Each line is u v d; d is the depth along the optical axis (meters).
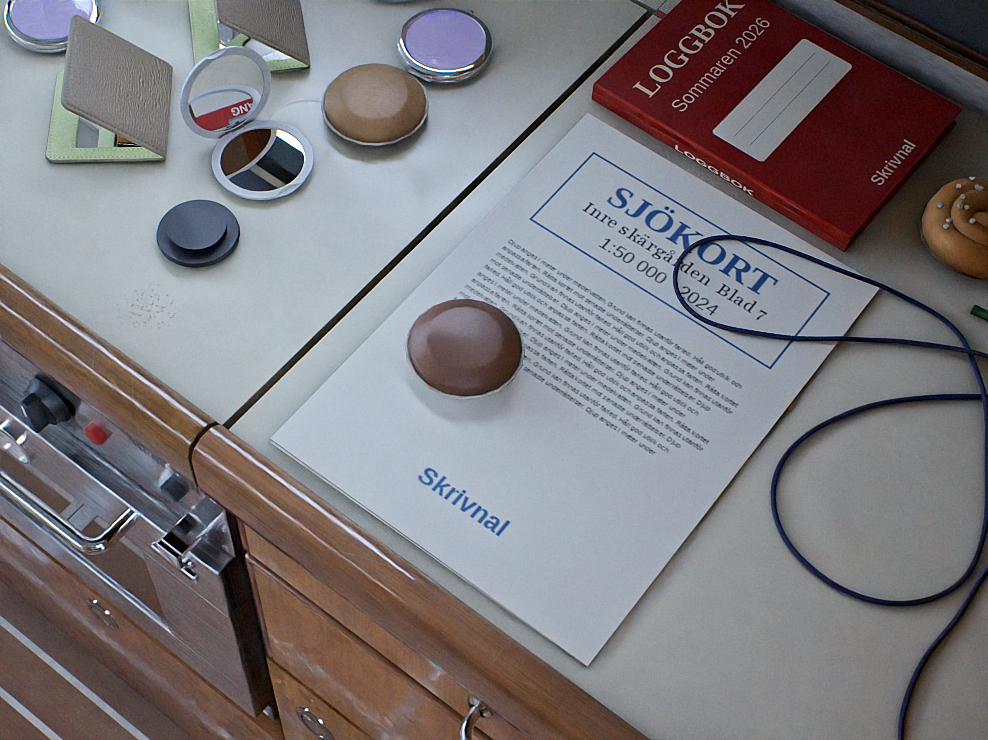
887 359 1.033
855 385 1.022
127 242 1.068
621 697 0.904
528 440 0.988
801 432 1.002
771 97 1.132
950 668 0.919
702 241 1.072
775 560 0.953
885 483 0.984
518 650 0.897
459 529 0.953
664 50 1.154
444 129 1.129
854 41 1.181
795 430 1.002
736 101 1.130
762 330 1.039
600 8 1.198
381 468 0.973
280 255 1.065
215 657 1.309
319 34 1.176
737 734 0.894
